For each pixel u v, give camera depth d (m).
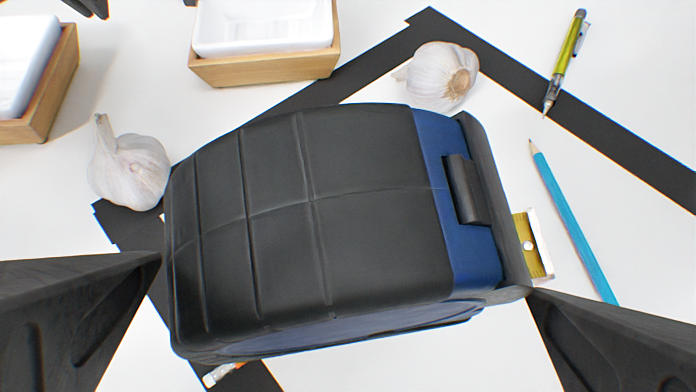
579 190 0.352
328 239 0.073
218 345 0.080
